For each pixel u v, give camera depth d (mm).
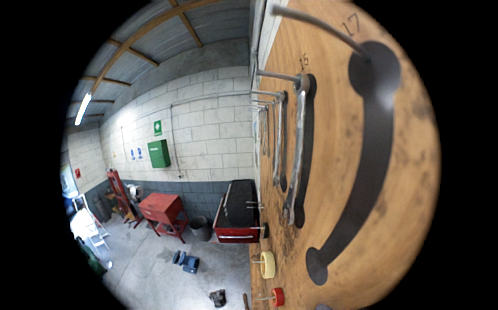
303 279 85
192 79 1172
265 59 319
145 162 1519
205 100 1300
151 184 1670
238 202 1005
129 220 1535
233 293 395
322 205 85
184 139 1453
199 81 1196
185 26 468
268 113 305
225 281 488
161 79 1086
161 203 1359
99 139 1112
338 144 65
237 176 1673
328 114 71
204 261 640
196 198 1780
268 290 318
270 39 203
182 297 269
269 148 332
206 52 1027
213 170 1627
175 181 1665
